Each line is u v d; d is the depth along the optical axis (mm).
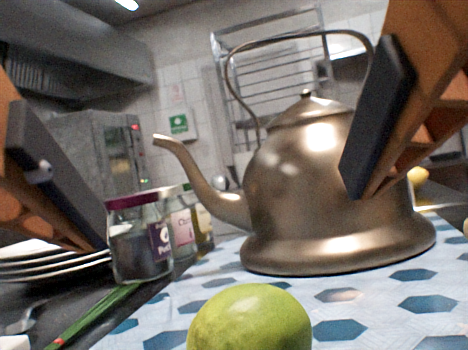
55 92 4246
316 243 402
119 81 4573
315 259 392
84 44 3330
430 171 3939
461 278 324
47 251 549
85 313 383
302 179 408
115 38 3840
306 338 204
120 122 4106
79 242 69
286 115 460
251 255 448
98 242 72
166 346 297
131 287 450
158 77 4622
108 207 503
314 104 458
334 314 299
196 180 464
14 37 2593
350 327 274
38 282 576
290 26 4196
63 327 385
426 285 323
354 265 383
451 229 481
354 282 360
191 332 207
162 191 578
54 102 4466
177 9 4507
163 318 357
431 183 923
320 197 403
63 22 3111
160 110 4643
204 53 4460
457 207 607
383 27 55
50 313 440
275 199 425
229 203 463
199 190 464
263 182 436
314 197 404
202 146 4539
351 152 70
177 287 447
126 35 4064
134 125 4369
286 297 212
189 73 4521
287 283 391
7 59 3601
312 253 397
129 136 4231
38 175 51
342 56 3587
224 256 557
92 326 373
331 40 4099
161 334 321
